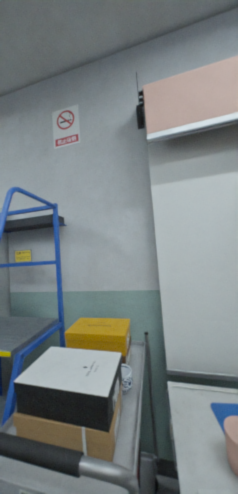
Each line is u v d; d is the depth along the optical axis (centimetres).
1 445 32.5
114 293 113.4
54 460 29.5
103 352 64.2
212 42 103.7
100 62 122.4
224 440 53.1
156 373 104.9
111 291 114.0
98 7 96.9
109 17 101.3
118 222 114.6
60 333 102.4
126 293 111.4
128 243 112.4
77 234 122.1
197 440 53.6
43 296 127.2
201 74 83.1
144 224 110.2
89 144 122.2
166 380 103.2
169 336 95.8
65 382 50.1
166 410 102.6
